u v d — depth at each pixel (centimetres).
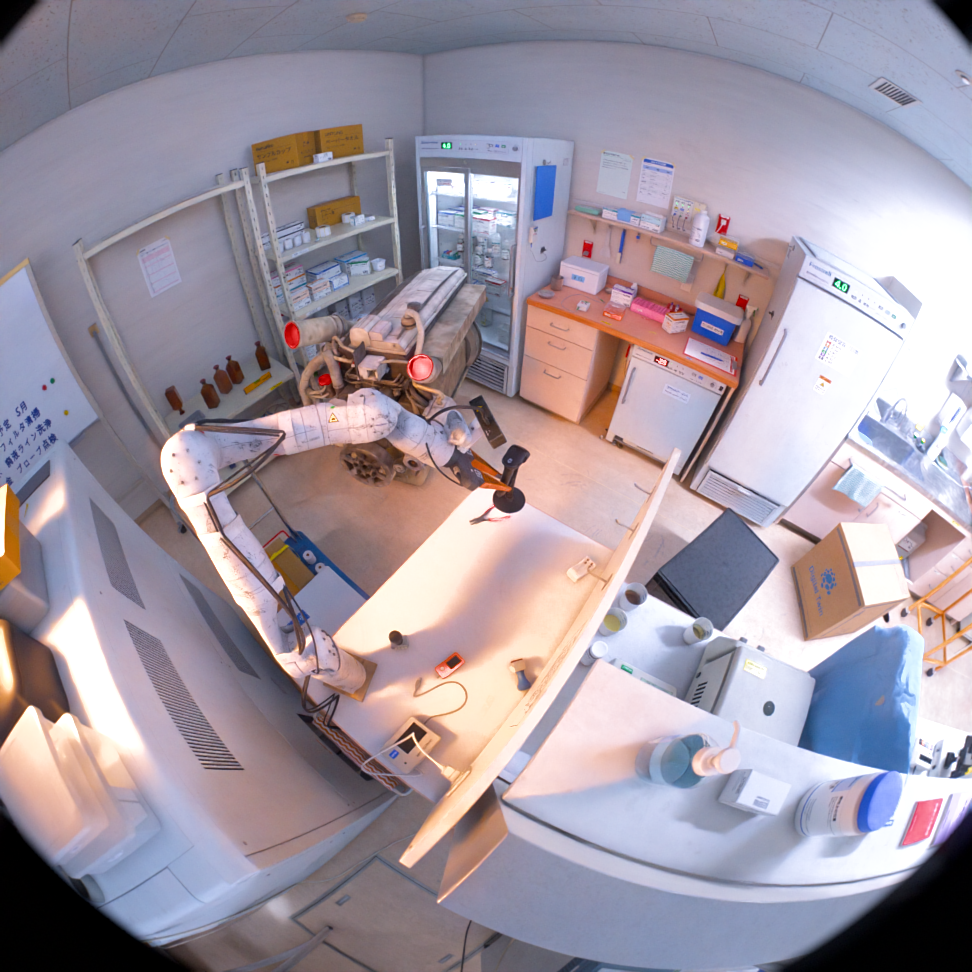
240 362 221.0
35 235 69.7
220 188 122.6
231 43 85.1
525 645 89.5
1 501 28.5
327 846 44.8
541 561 107.7
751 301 187.8
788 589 166.8
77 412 115.8
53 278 90.1
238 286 195.6
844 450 144.8
